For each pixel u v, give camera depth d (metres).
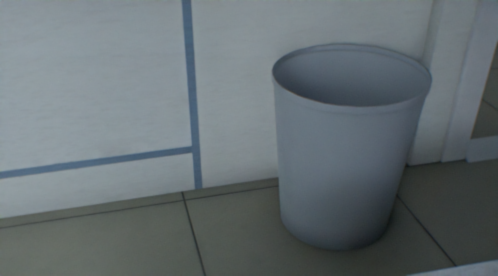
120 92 0.915
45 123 0.917
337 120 0.746
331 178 0.812
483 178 1.073
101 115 0.931
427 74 0.816
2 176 0.956
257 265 0.884
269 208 1.009
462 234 0.935
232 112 0.985
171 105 0.950
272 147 1.049
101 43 0.861
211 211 1.005
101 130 0.948
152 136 0.977
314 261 0.889
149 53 0.888
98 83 0.897
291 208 0.906
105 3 0.827
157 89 0.927
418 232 0.943
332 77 0.944
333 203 0.843
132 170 1.008
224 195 1.046
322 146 0.782
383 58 0.899
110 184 1.015
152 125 0.964
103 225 0.979
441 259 0.886
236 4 0.873
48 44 0.843
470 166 1.109
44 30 0.830
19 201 0.992
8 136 0.915
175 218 0.991
